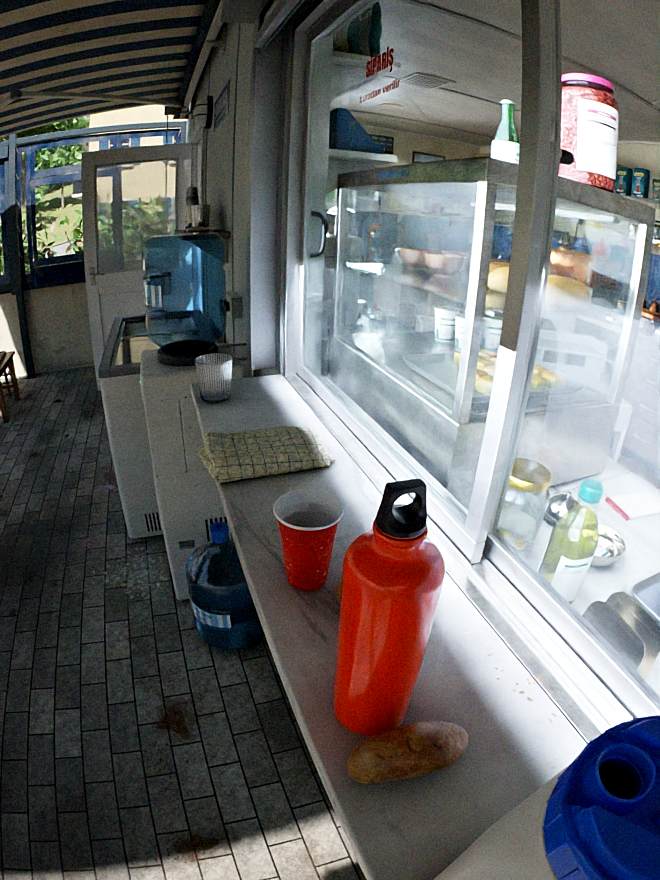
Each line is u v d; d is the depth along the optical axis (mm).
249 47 1279
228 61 1647
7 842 807
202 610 1536
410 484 311
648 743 143
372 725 384
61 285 4063
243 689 1484
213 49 2044
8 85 1761
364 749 345
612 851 101
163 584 1919
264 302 1242
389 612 315
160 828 989
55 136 3315
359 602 324
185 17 1555
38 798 977
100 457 2863
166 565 2028
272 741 1307
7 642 1501
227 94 1690
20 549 2006
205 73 2377
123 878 820
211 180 2292
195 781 1150
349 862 947
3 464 2706
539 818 145
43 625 1618
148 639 1641
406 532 309
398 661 341
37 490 2475
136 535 2111
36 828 884
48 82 1955
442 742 336
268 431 912
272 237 1171
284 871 915
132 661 1537
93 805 1009
